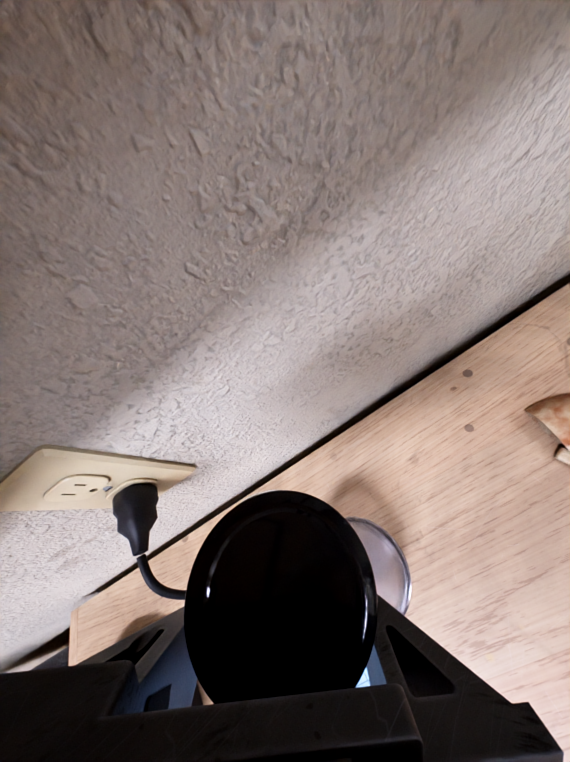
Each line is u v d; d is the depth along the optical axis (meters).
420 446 0.249
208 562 0.081
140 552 0.183
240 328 0.140
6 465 0.143
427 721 0.061
